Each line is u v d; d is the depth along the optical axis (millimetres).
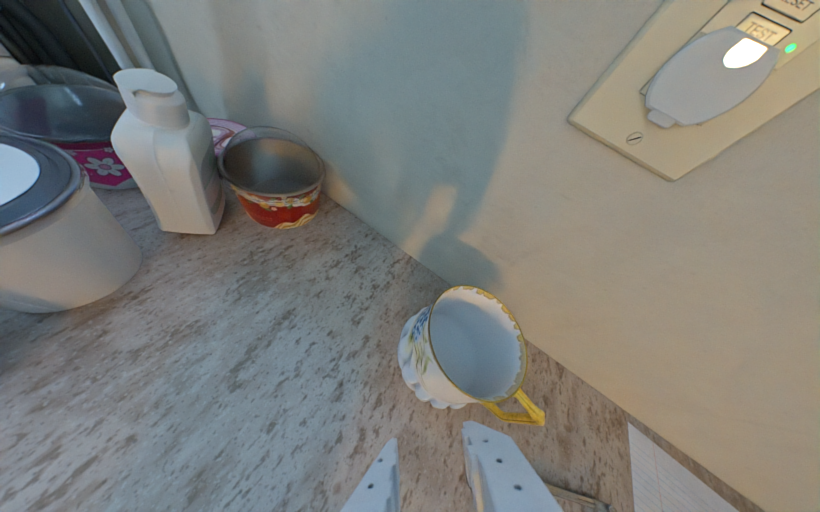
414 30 140
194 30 240
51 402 131
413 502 155
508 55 125
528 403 136
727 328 151
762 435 185
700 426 213
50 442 123
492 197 180
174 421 142
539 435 207
